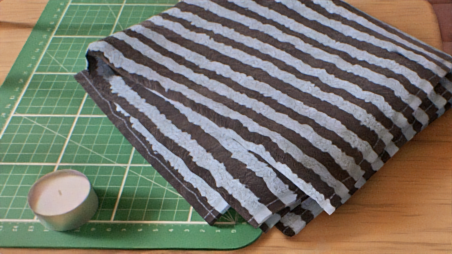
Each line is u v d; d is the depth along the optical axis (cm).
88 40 45.5
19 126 39.4
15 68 43.3
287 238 34.0
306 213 34.2
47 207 33.1
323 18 42.2
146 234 33.8
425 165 37.7
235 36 40.5
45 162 37.3
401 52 39.9
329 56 39.6
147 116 36.4
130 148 38.2
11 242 33.4
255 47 39.7
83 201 33.2
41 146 38.2
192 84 37.0
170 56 38.8
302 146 34.2
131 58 37.7
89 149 38.1
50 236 33.7
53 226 33.4
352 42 40.6
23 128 39.3
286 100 36.5
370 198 36.0
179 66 38.2
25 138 38.7
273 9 42.4
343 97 36.9
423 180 36.9
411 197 36.0
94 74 38.6
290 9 42.5
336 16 42.3
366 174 35.7
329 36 41.0
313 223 34.7
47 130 39.2
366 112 36.3
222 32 40.8
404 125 37.5
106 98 38.9
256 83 37.3
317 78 38.1
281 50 39.6
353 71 38.6
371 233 34.3
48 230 34.0
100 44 37.6
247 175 33.5
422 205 35.6
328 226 34.6
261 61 38.7
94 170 36.9
